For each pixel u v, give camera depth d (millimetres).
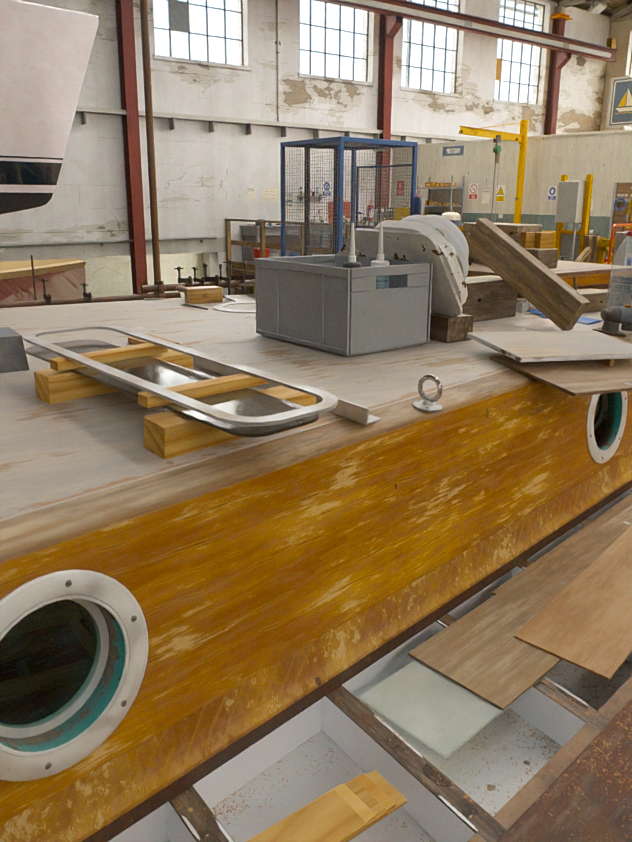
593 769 1188
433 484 1550
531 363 1884
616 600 1673
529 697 1425
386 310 1894
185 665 1126
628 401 2267
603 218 14189
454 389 1657
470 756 1349
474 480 1667
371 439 1381
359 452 1361
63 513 992
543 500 1932
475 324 2378
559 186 9262
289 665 1291
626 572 1795
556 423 1929
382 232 1953
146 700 1081
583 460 2082
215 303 2809
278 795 1247
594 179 14198
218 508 1133
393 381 1672
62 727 1021
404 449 1460
